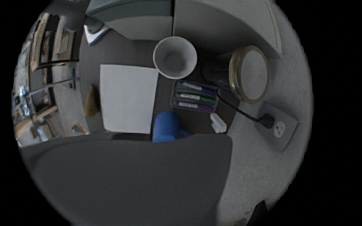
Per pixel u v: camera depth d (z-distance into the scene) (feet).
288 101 0.199
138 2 0.194
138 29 0.475
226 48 0.499
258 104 0.577
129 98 0.939
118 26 0.400
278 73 0.292
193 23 0.325
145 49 0.775
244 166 0.540
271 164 0.226
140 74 0.842
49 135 6.706
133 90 0.904
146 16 0.314
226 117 0.961
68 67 3.379
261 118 0.339
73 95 4.043
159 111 0.995
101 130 1.202
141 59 0.813
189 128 1.047
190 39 0.558
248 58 0.237
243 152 0.641
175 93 0.897
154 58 0.480
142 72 0.834
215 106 0.889
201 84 0.820
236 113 0.933
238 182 0.497
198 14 0.238
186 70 0.578
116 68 0.832
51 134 7.283
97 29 0.609
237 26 0.202
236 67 0.266
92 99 0.908
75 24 0.330
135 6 0.220
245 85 0.281
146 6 0.226
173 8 0.286
